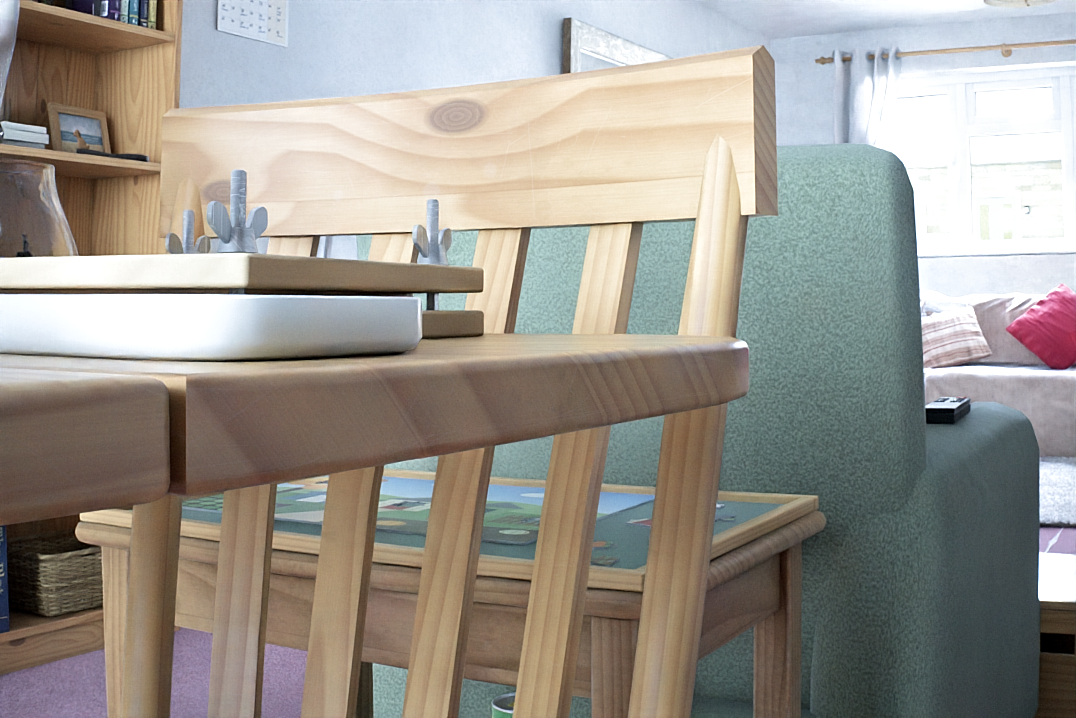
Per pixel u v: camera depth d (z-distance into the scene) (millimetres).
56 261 475
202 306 299
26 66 2918
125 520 1133
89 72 3091
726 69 700
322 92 3952
